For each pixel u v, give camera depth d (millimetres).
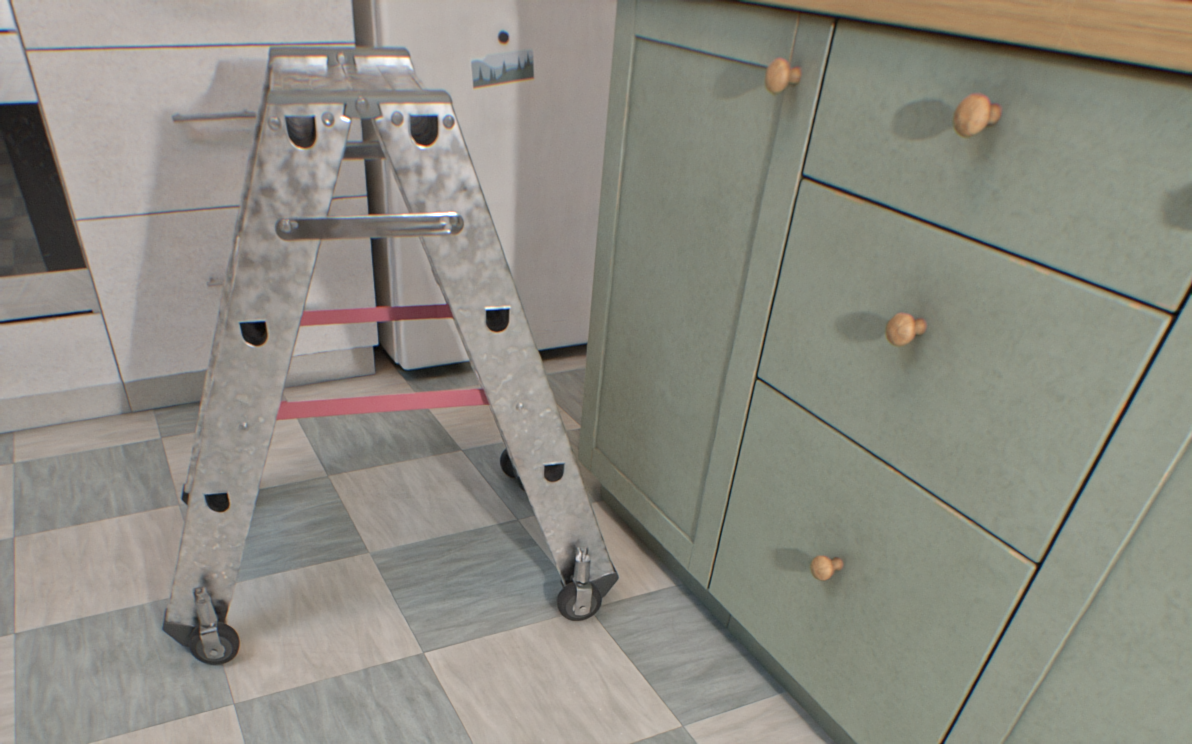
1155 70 613
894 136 825
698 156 1106
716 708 1302
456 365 2225
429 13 1630
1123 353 684
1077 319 711
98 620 1408
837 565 1055
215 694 1288
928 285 835
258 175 935
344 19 1612
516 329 1121
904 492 933
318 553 1571
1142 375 681
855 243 903
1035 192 715
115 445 1853
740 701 1315
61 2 1428
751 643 1390
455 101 1749
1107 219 669
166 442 1869
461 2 1640
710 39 1020
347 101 905
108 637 1377
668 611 1476
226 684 1305
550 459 1268
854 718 1109
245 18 1547
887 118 826
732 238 1089
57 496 1690
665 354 1299
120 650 1355
